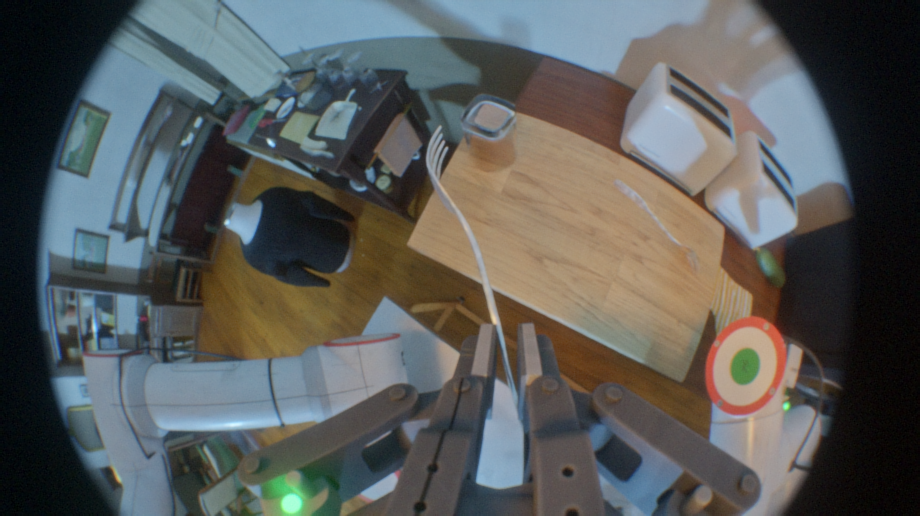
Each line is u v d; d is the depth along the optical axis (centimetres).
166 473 9.3
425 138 108.7
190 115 121.8
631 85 35.1
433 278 141.5
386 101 70.9
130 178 75.3
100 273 68.5
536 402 5.7
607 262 31.2
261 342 171.1
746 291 25.5
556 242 33.2
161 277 157.9
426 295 141.4
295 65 79.8
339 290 155.2
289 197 94.7
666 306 28.0
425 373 46.6
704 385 26.9
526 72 50.6
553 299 32.6
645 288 29.3
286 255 103.3
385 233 151.5
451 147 117.8
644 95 24.9
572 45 34.6
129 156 72.1
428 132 114.0
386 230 151.5
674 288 27.9
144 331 130.0
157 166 111.9
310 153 70.3
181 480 141.9
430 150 13.2
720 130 16.3
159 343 142.4
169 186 120.2
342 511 139.1
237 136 142.3
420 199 148.6
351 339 33.4
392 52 61.1
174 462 141.4
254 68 67.0
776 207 13.5
